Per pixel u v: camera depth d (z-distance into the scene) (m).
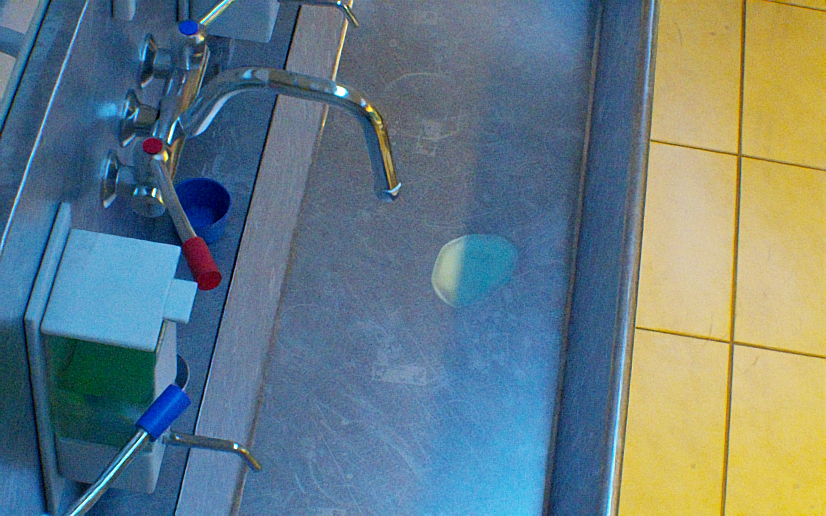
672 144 3.468
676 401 3.116
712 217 3.365
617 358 2.039
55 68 1.395
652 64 2.313
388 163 1.789
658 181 3.405
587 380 2.155
